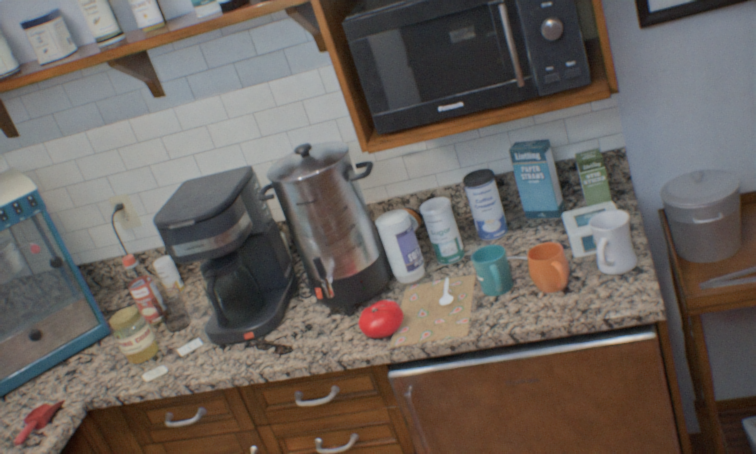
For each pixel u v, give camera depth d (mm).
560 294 1866
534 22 1714
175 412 2133
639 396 1802
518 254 2082
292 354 1995
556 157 2254
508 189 2309
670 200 1980
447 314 1933
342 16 1917
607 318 1738
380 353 1882
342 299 2033
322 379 1990
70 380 2229
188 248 2005
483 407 1889
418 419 1937
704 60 2078
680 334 2456
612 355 1765
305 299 2221
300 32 2212
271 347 2049
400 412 1997
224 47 2268
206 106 2360
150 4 2104
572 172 2254
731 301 1845
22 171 2570
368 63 1815
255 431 2107
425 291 2057
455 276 2082
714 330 2430
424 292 2054
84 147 2492
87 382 2190
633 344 1744
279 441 2107
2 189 2209
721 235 1965
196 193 2097
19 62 2405
